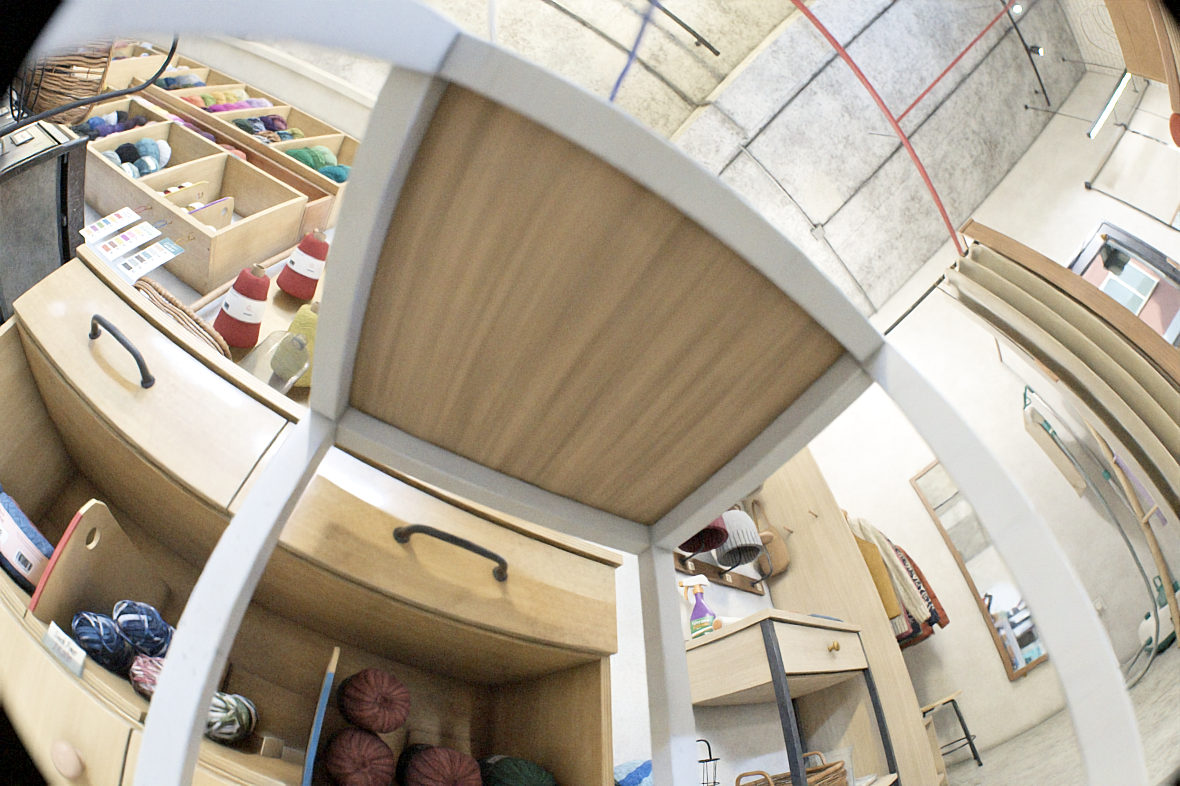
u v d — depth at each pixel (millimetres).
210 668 117
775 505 1734
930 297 2570
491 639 393
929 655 1479
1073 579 86
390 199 202
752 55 1712
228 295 572
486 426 345
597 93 2031
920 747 651
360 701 272
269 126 1010
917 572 1587
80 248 161
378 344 286
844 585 1241
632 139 179
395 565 350
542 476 390
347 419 311
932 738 918
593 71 1932
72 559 100
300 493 256
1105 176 1030
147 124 462
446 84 169
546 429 349
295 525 297
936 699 1281
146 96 493
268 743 208
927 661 1468
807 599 1340
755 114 1847
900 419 2447
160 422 227
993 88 1552
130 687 106
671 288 267
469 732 524
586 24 1717
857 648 962
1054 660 76
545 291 266
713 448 371
